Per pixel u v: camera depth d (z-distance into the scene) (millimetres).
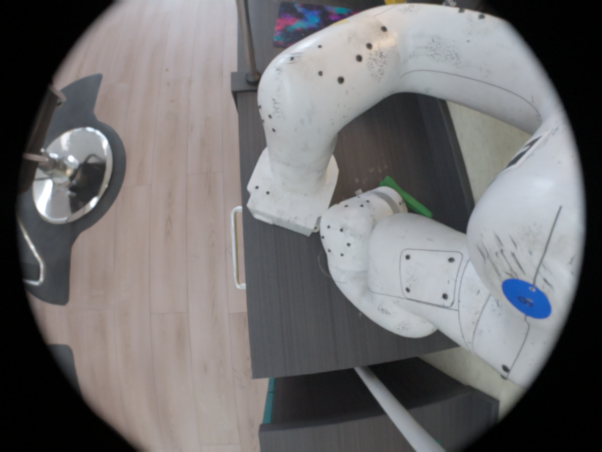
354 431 366
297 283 412
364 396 456
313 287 412
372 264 233
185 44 1502
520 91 142
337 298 411
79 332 1100
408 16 180
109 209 1246
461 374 445
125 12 1564
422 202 456
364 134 480
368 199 319
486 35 144
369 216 287
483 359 141
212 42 1515
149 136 1348
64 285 1135
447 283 162
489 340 131
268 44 515
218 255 1232
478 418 355
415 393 436
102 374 1066
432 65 188
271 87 177
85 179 1223
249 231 426
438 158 461
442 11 164
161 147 1337
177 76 1444
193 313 1166
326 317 403
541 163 76
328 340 396
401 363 590
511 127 310
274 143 236
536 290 72
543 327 79
